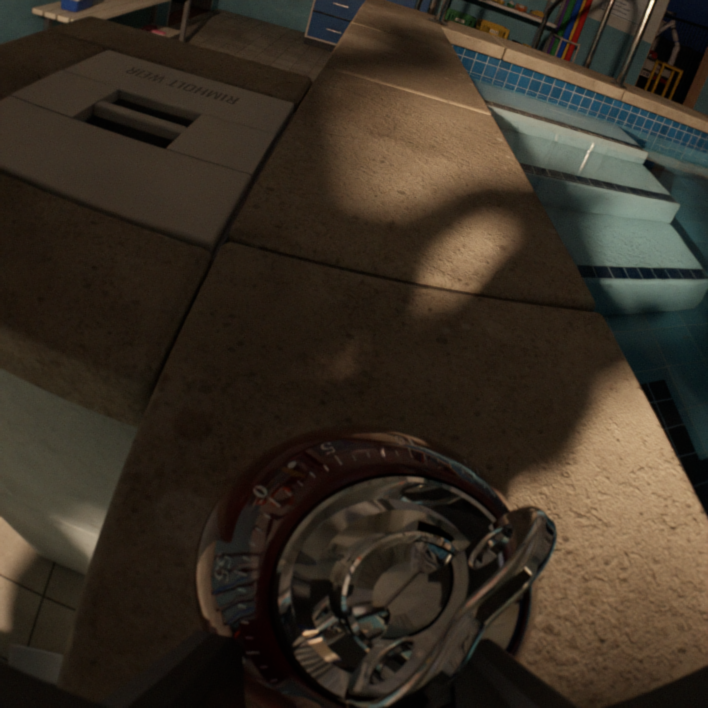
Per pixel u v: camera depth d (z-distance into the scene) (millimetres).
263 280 250
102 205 244
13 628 212
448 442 190
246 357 196
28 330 144
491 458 187
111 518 97
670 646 98
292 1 4359
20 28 1493
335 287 268
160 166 309
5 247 173
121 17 2443
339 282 274
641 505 172
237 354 195
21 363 145
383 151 479
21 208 203
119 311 183
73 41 440
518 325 290
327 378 203
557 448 201
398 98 665
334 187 378
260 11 4350
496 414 214
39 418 197
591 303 343
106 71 410
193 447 141
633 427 225
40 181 232
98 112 348
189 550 101
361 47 889
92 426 200
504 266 353
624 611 116
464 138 601
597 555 143
